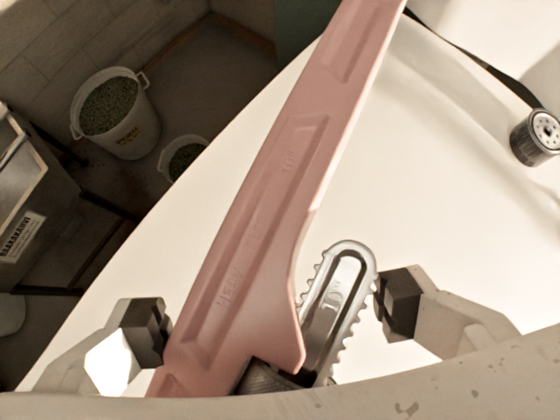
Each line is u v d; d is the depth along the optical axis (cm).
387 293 9.0
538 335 5.3
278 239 9.3
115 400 5.1
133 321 8.6
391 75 48.3
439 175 44.2
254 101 47.7
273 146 10.0
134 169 144.5
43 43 98.8
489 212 42.7
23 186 109.9
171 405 5.1
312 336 9.1
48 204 83.8
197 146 129.3
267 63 155.8
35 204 78.7
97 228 138.5
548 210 42.4
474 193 43.4
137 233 43.5
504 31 41.3
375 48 10.5
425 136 45.7
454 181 43.9
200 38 161.6
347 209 43.4
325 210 43.5
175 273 42.1
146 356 8.8
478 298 39.9
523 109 46.7
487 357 5.1
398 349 38.9
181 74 156.1
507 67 47.1
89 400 5.0
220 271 9.5
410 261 41.6
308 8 73.2
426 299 8.4
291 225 9.4
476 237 41.9
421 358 38.5
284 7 76.2
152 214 44.1
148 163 145.0
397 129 46.0
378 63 10.7
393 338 9.1
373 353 38.9
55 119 129.1
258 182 9.8
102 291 41.7
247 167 45.2
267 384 8.2
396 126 46.1
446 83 47.9
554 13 34.7
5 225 71.0
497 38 43.3
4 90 97.1
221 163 45.5
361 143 45.6
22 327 127.6
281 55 97.3
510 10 37.7
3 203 106.0
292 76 48.6
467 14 42.7
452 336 7.8
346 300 9.2
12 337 126.4
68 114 134.6
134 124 121.6
